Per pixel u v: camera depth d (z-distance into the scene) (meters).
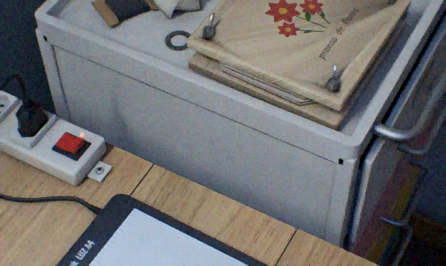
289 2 0.911
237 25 0.888
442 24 0.988
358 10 0.902
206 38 0.875
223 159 0.956
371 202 0.969
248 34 0.879
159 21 0.964
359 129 0.831
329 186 0.890
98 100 1.003
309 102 0.855
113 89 0.969
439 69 1.072
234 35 0.878
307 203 0.934
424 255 1.657
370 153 0.865
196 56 0.904
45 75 1.272
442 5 0.963
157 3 0.962
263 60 0.855
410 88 0.923
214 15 0.876
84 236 0.801
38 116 0.847
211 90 0.868
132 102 0.968
